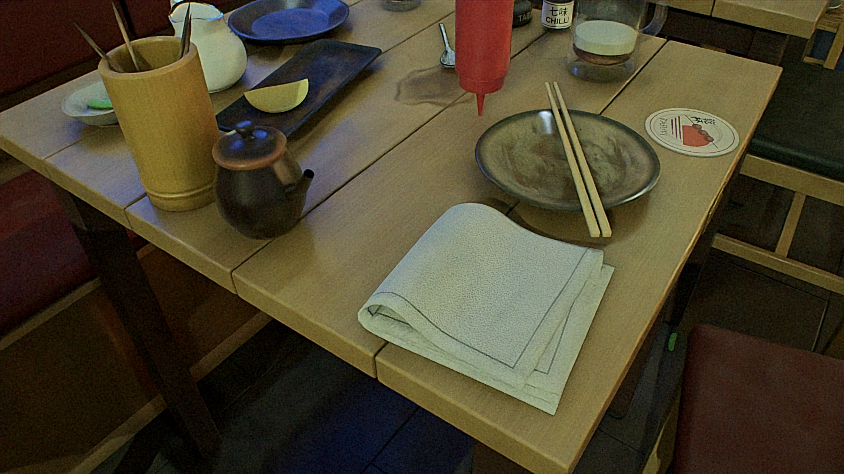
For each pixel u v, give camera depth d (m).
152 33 1.229
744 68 0.696
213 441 1.079
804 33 0.822
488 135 0.557
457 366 0.384
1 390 0.851
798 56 1.307
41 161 0.585
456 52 0.568
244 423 1.147
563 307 0.408
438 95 0.657
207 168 0.503
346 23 0.818
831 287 1.135
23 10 1.012
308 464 1.081
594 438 1.108
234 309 1.200
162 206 0.513
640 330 0.406
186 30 0.470
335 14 0.806
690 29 0.953
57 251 0.870
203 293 1.113
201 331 1.147
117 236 0.760
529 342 0.385
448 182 0.537
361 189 0.532
